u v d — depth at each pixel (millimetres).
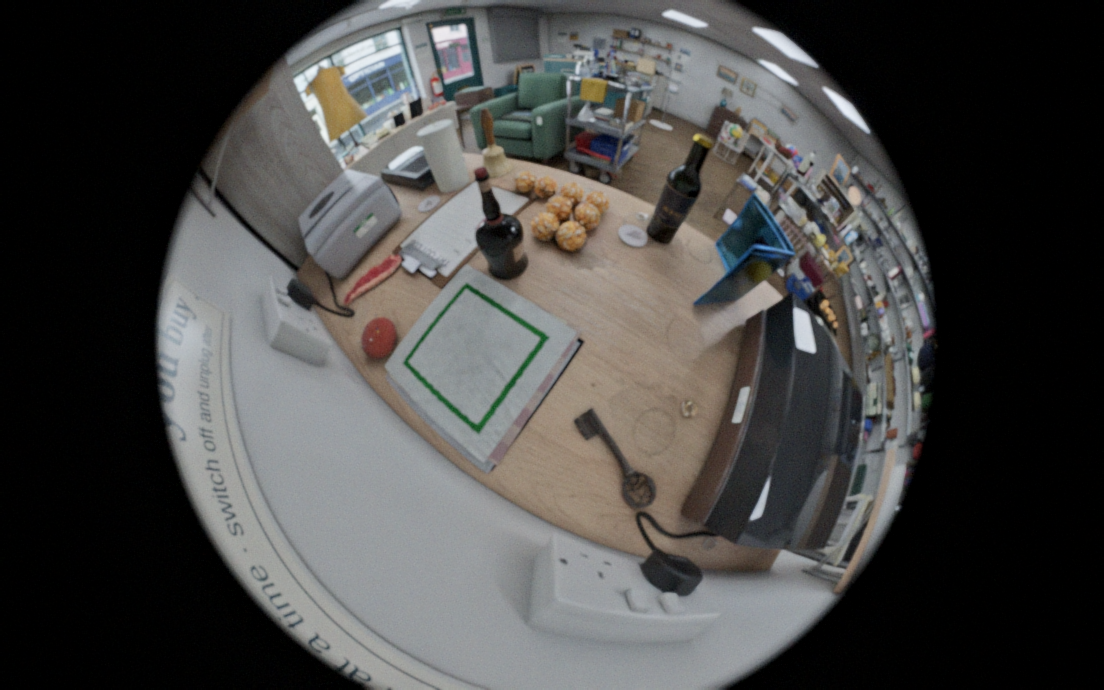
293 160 177
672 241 342
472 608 57
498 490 231
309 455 80
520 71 2065
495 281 311
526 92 1184
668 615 52
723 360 274
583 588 78
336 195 258
